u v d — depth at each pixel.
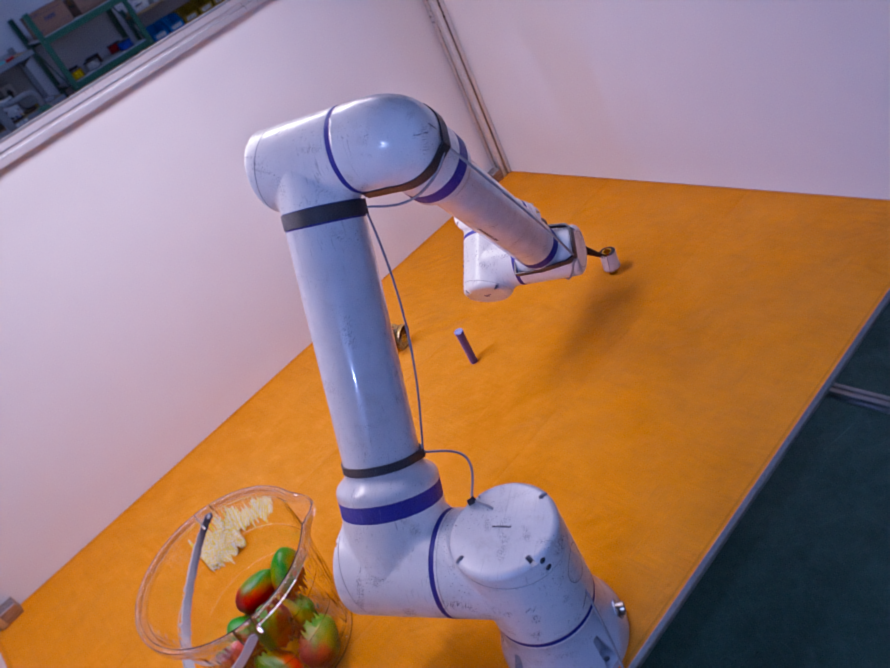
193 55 1.805
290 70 1.970
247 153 1.064
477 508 1.084
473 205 1.170
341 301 1.058
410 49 2.193
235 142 1.916
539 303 1.891
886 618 1.833
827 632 1.862
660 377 1.538
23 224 1.650
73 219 1.712
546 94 2.157
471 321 1.949
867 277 1.517
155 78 1.761
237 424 2.024
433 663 1.257
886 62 1.474
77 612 1.711
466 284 1.544
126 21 6.075
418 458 1.123
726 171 1.910
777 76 1.646
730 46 1.674
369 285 1.076
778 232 1.729
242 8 1.816
